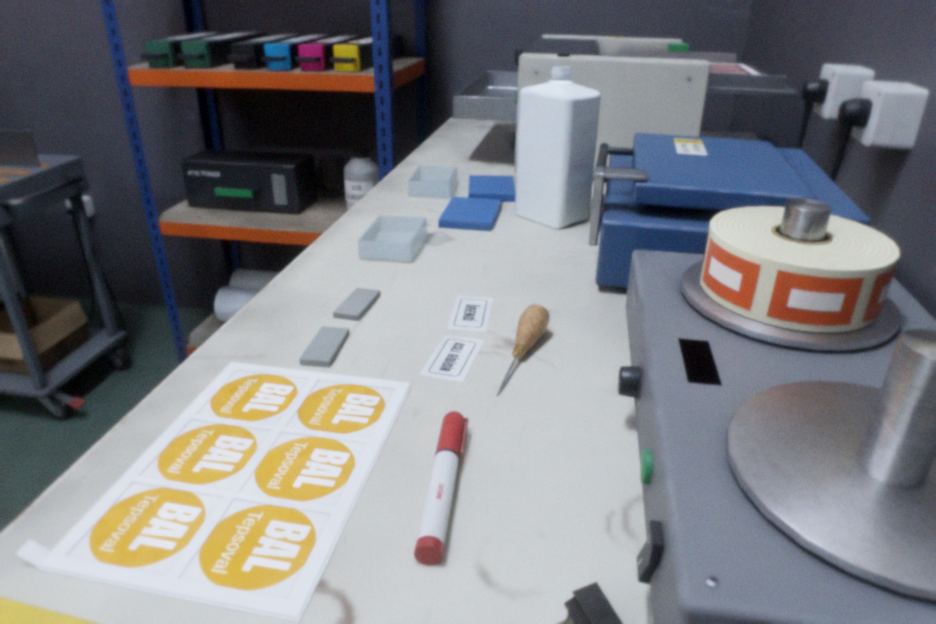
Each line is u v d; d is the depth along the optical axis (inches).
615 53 54.86
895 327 18.99
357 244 33.34
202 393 21.31
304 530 16.13
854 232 20.35
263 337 24.77
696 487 13.44
